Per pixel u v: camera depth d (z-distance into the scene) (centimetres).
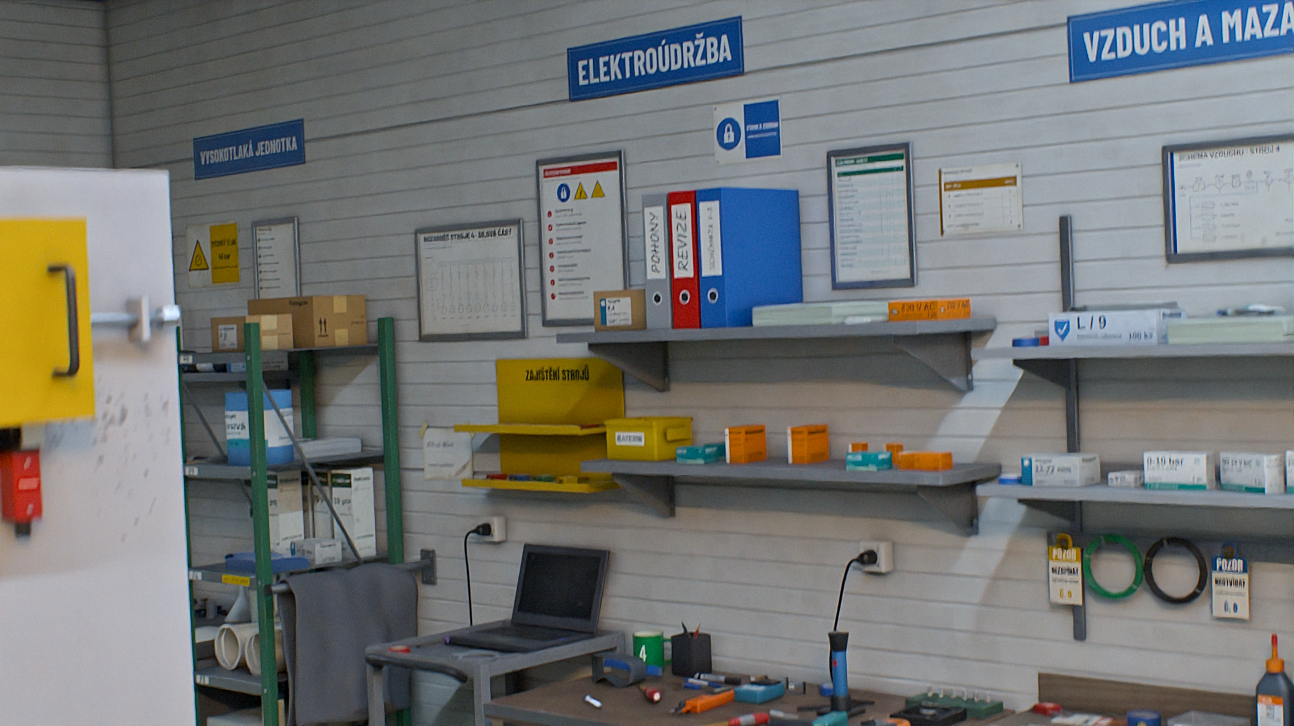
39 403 173.6
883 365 421.5
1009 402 399.3
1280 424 358.0
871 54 420.3
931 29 408.2
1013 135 395.4
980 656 407.5
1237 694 365.4
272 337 515.9
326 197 557.6
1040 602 396.5
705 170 454.9
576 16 482.4
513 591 509.6
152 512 191.3
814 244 433.2
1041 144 390.9
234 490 597.8
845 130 425.5
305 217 565.1
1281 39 353.8
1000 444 401.4
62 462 183.8
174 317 190.4
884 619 424.7
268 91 574.9
